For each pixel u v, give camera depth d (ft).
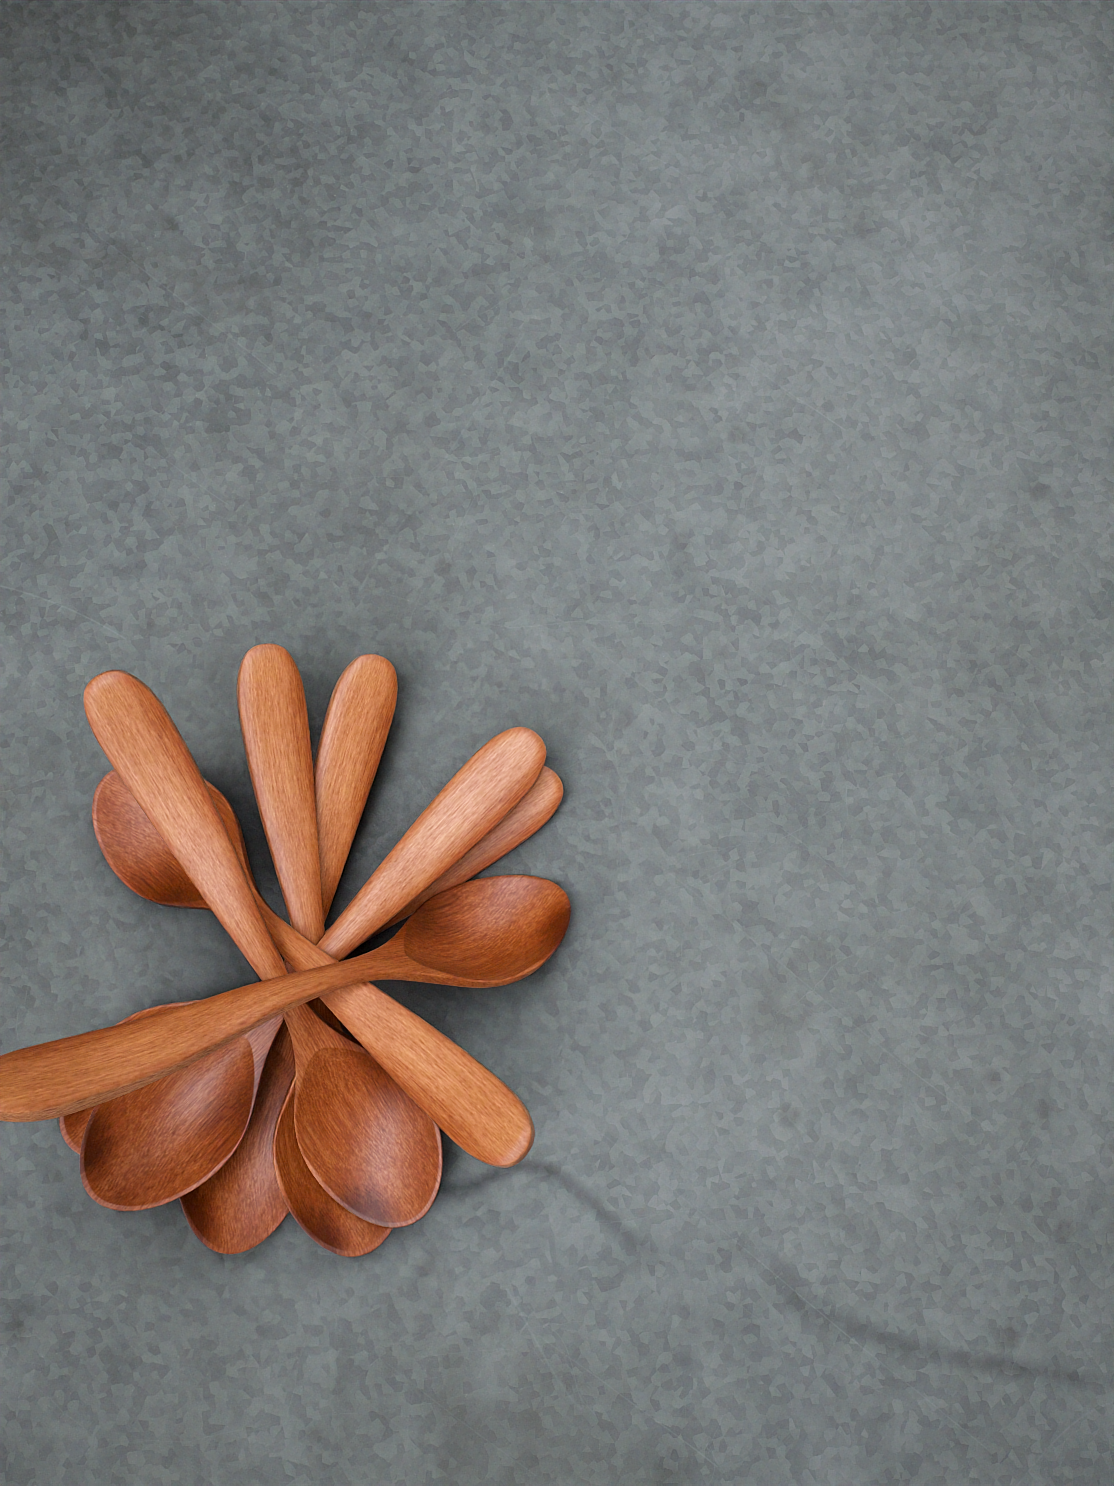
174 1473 1.432
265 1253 1.475
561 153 1.733
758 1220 1.487
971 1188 1.495
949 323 1.693
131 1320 1.461
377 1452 1.438
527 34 1.765
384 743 1.526
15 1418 1.441
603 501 1.644
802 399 1.672
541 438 1.659
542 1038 1.522
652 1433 1.444
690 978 1.536
